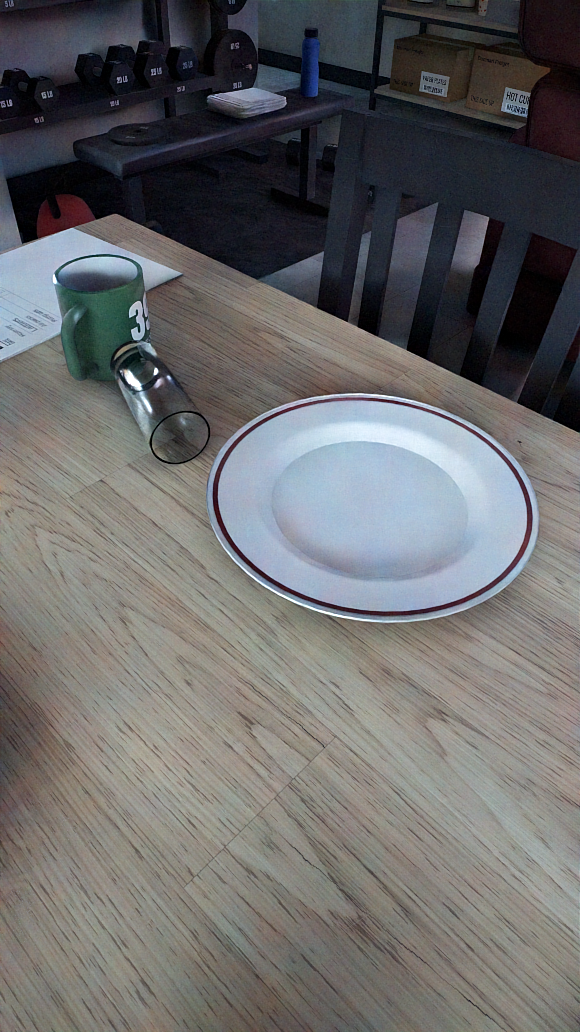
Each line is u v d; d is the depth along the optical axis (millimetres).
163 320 763
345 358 713
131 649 453
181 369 693
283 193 3031
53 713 418
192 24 3180
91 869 355
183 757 400
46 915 339
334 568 499
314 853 363
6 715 417
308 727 415
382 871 357
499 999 317
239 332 747
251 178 3254
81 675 438
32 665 442
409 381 685
